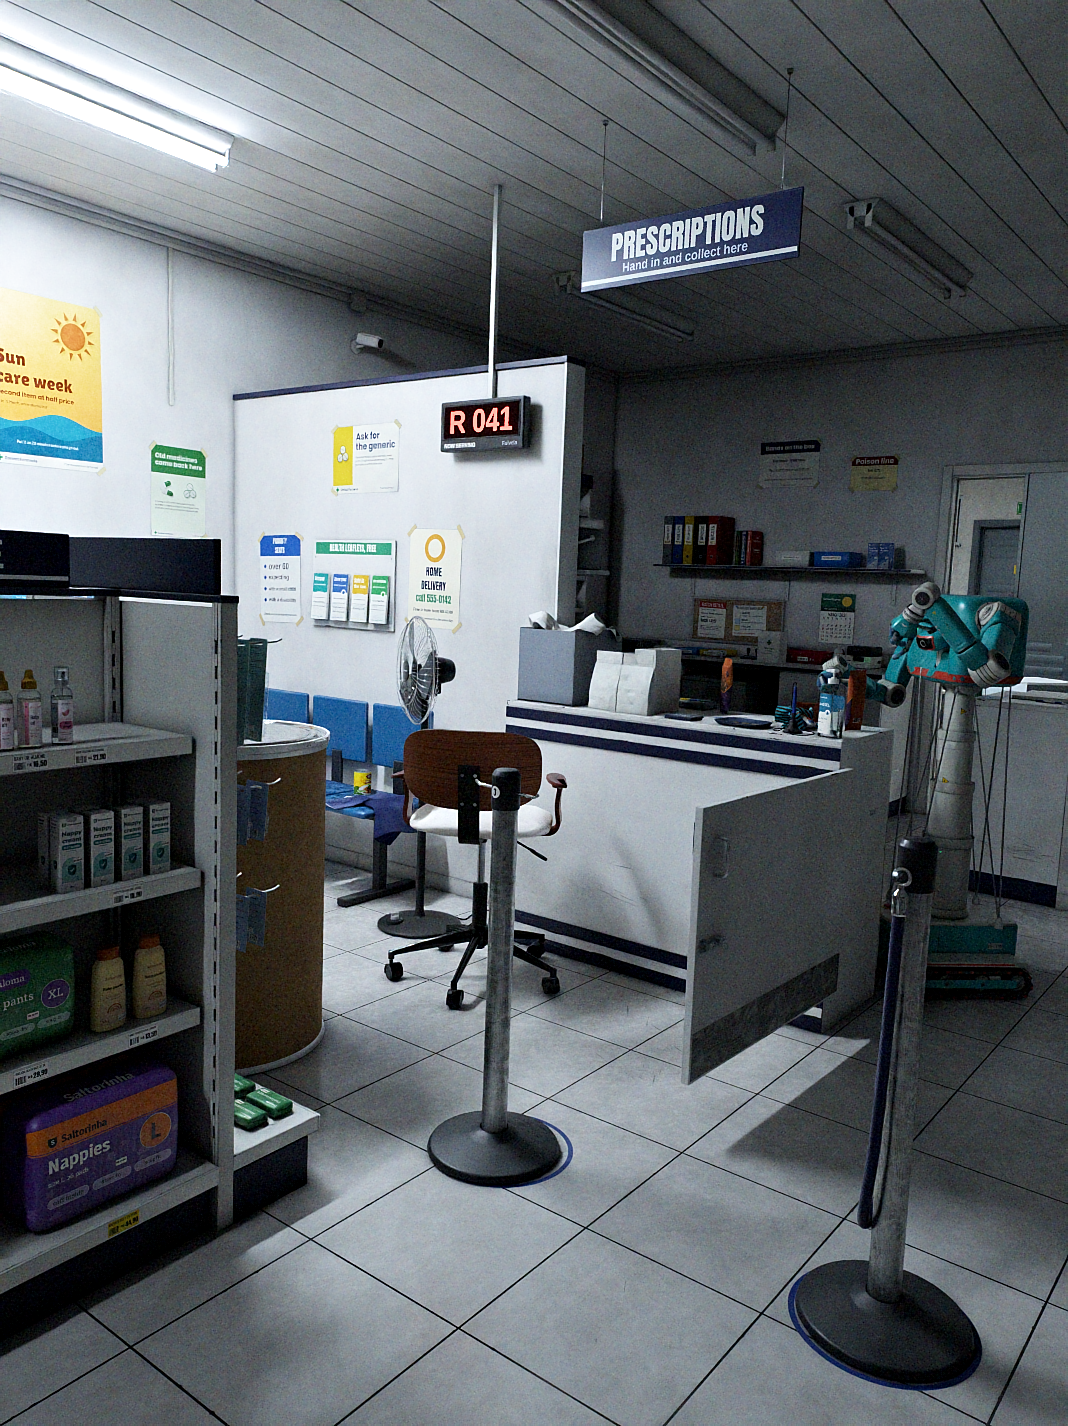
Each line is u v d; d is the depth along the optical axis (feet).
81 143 13.250
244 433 17.589
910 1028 6.437
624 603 26.531
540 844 13.125
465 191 14.285
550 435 13.857
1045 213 14.394
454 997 11.304
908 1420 5.986
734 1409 6.005
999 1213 8.005
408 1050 10.313
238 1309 6.652
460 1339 6.458
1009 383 20.842
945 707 12.462
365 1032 10.682
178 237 16.530
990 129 11.921
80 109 11.685
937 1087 9.988
